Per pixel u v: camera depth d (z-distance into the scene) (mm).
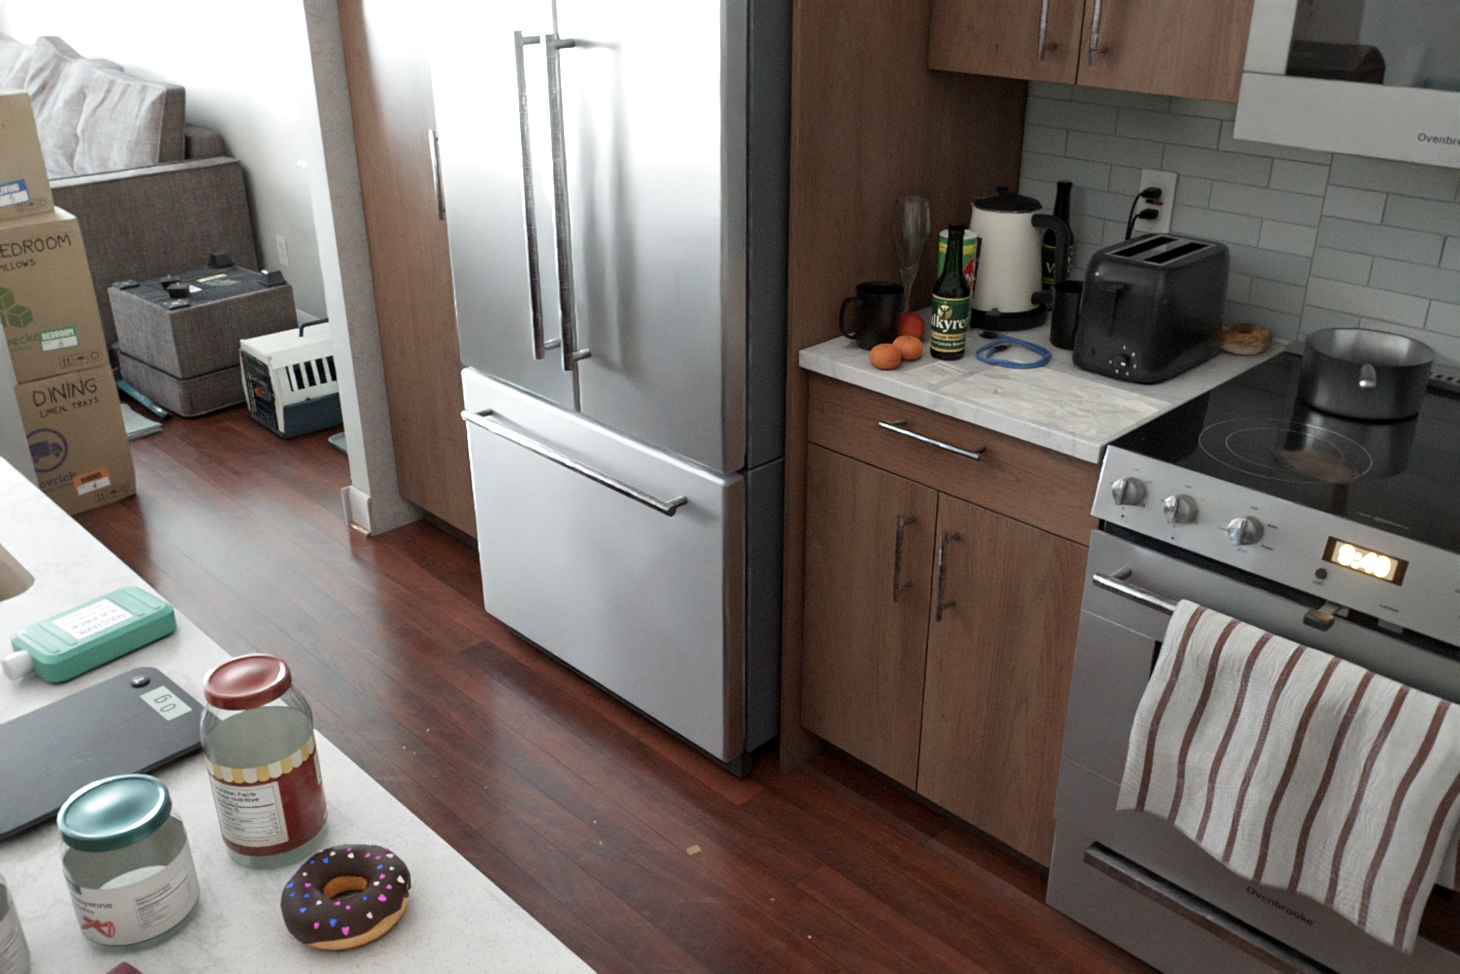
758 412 2271
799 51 2024
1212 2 1865
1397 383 1897
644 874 2368
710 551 2358
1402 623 1600
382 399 3488
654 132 2121
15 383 3050
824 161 2144
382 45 2961
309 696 2892
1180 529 1792
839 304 2287
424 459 3432
